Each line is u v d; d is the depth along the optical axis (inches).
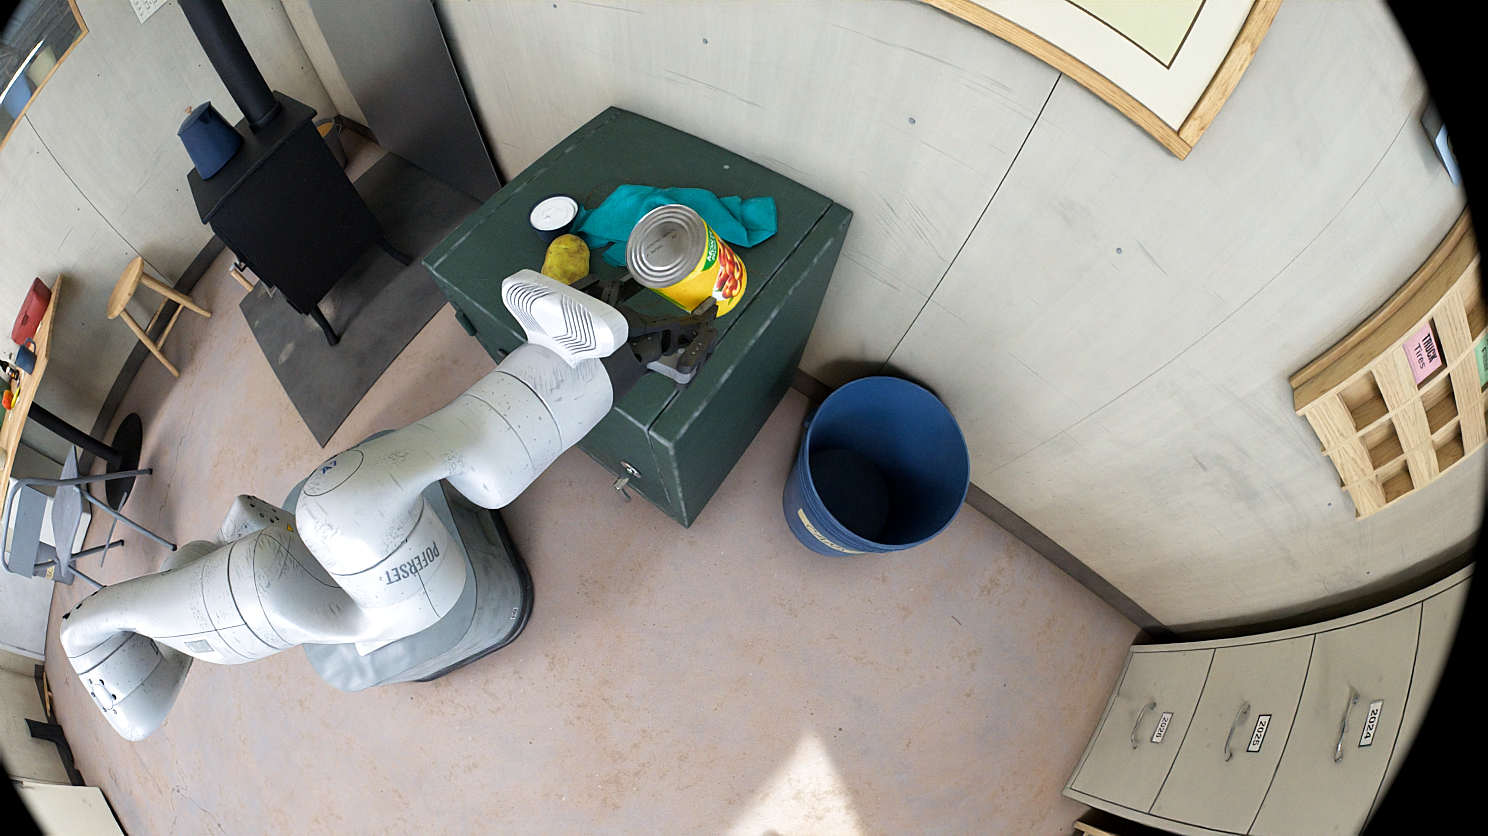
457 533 31.02
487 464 9.58
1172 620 31.27
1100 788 25.56
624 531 42.79
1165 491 23.35
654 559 41.81
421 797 31.18
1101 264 17.65
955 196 21.03
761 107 24.04
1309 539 13.25
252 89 27.82
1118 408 22.62
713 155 27.83
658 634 39.15
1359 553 8.66
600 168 27.43
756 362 25.76
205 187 28.86
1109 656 35.73
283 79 52.81
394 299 53.08
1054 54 11.70
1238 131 8.13
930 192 21.87
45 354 18.74
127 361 47.00
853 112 20.90
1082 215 16.70
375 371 49.05
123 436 44.11
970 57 14.82
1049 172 16.43
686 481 28.04
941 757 33.56
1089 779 27.85
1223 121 8.45
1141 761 23.30
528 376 11.03
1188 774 16.89
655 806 32.60
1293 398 11.72
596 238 24.63
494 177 48.57
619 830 31.44
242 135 32.11
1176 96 9.25
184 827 19.44
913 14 14.77
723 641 38.92
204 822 21.71
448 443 8.97
